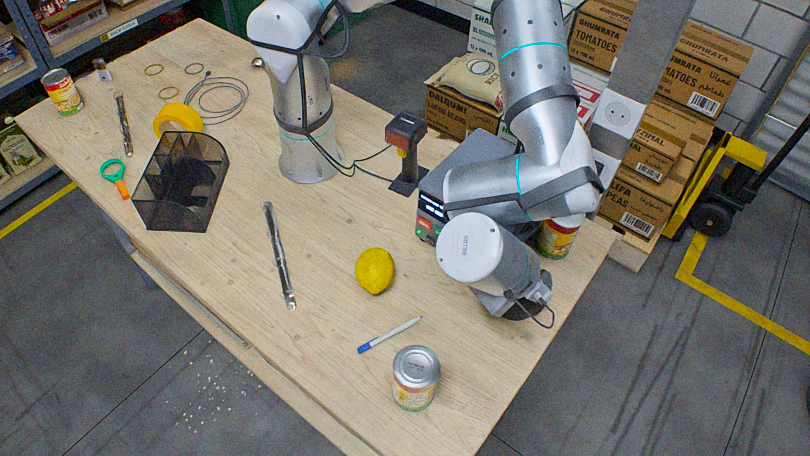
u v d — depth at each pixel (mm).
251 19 874
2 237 2166
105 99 1369
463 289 997
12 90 1981
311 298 977
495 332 938
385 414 837
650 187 1891
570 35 2389
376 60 3077
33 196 2330
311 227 1088
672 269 2128
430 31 3310
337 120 1315
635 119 911
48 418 1662
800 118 2230
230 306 961
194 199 1096
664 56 805
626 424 1704
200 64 1472
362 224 1096
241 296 976
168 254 1035
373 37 3248
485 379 879
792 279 2099
